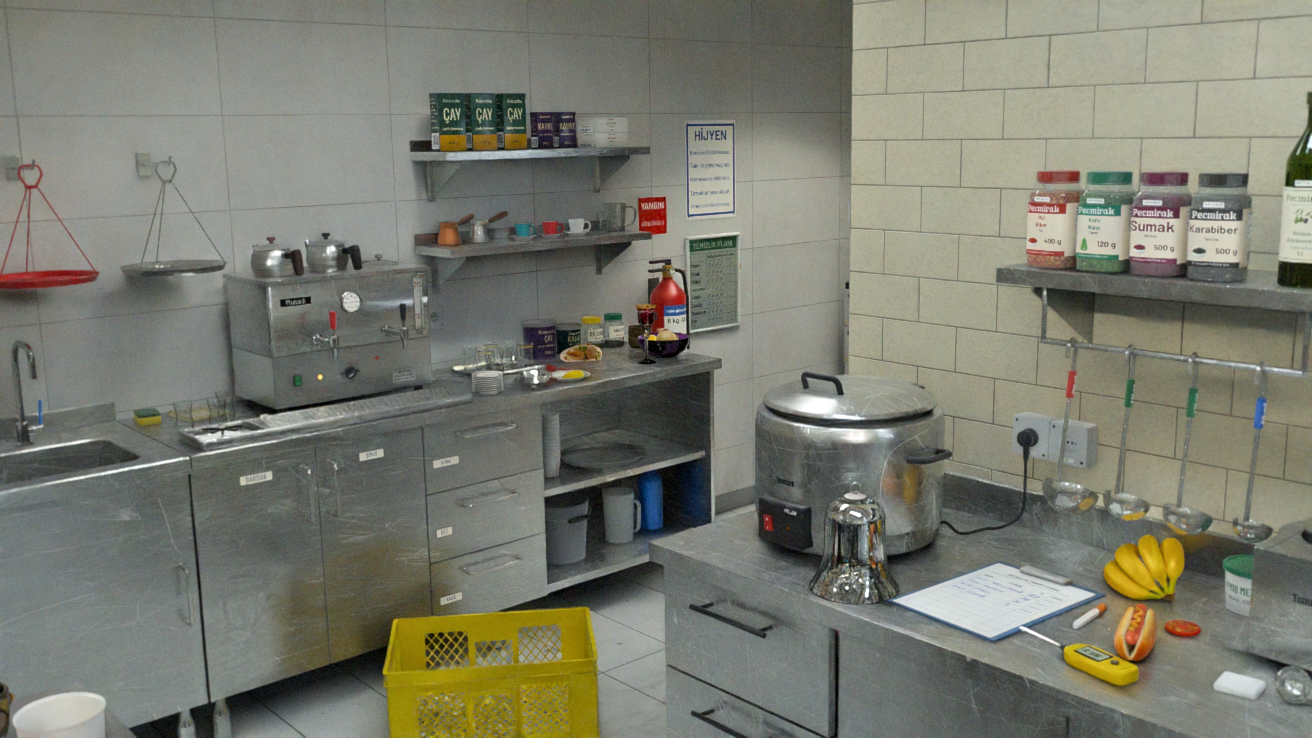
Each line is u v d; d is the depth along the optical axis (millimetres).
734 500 5713
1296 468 2177
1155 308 2333
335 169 4197
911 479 2360
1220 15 2171
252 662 3580
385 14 4247
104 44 3660
